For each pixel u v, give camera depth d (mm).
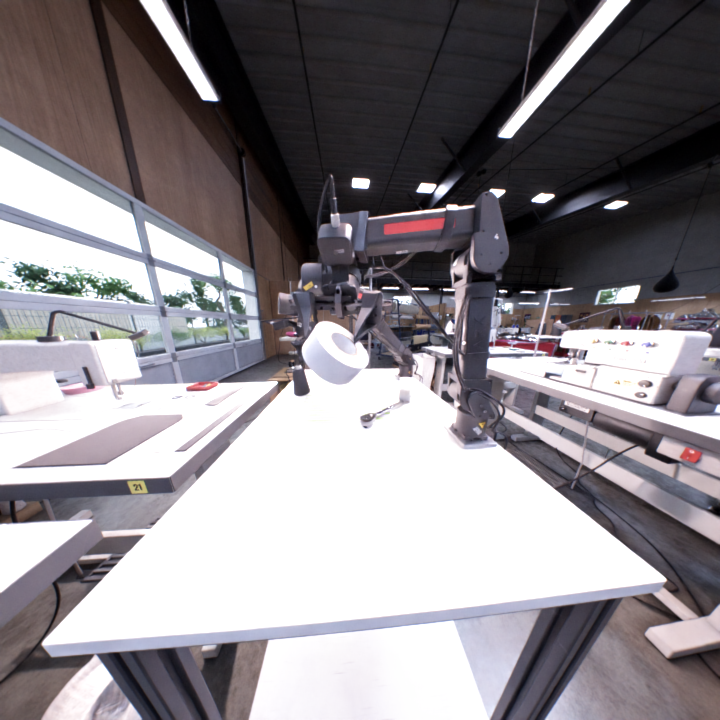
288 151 5019
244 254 3930
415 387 693
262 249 4816
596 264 9418
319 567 175
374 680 365
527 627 551
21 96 1160
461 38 2763
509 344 2840
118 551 525
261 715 330
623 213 7909
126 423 465
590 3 2309
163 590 157
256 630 139
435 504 238
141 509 911
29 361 474
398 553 186
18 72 1147
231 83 2808
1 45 1086
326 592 158
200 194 2696
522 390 2633
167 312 2128
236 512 227
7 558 192
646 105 3628
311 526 212
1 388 490
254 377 3271
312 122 4195
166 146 2160
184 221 2421
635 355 622
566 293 10786
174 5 2031
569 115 3864
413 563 178
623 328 684
